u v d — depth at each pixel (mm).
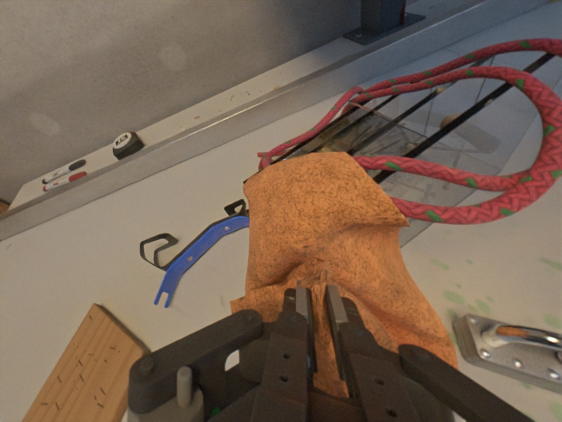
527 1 394
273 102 429
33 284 405
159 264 339
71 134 649
